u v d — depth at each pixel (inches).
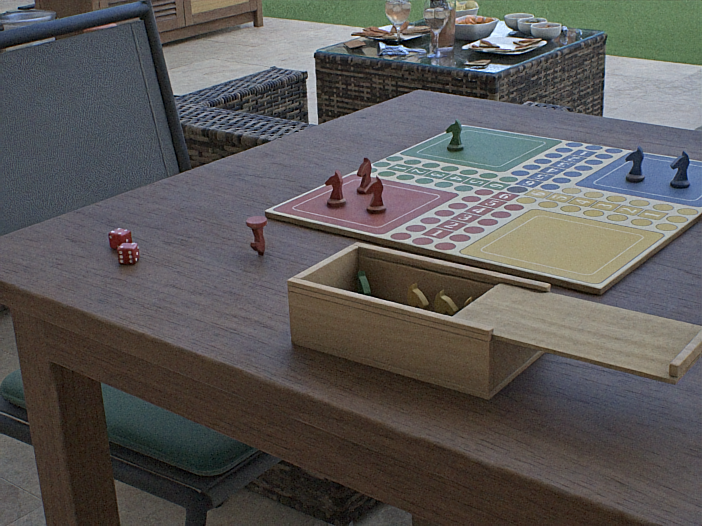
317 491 79.30
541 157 49.53
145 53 65.15
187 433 49.60
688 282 37.28
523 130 54.51
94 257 41.58
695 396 30.40
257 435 35.70
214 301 37.48
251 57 212.74
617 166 47.92
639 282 37.45
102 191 62.96
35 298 38.73
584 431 29.00
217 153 69.42
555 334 29.93
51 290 38.91
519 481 27.36
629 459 27.71
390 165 49.38
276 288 38.26
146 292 38.41
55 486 45.22
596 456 27.90
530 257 39.10
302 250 41.35
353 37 226.04
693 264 38.65
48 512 46.27
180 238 43.01
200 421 37.40
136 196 47.82
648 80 183.62
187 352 34.23
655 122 161.02
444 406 30.47
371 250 35.64
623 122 55.06
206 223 44.41
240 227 43.84
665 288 36.92
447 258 39.89
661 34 216.69
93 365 40.46
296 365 33.03
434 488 31.40
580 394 30.76
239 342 34.58
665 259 39.15
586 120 55.66
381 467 32.51
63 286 39.19
